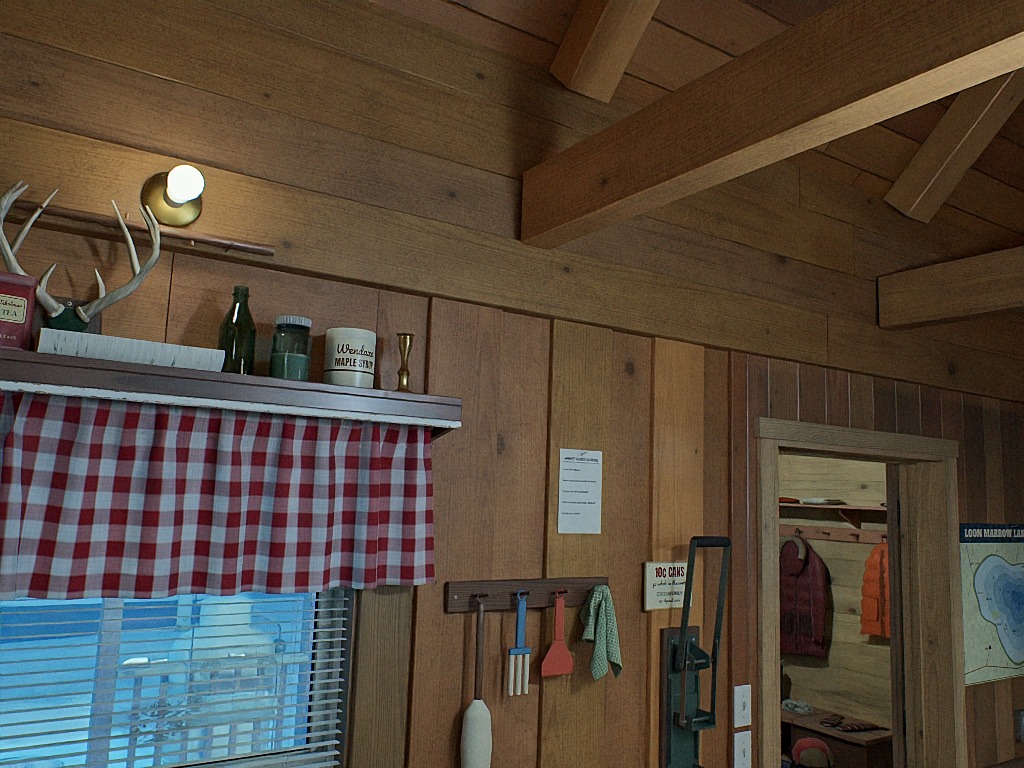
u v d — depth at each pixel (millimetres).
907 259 3104
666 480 2312
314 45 1841
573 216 1890
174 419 1512
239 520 1566
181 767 1671
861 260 2937
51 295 1508
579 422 2159
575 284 2156
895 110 1302
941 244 3249
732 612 2408
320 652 1838
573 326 2178
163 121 1645
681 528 2326
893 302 2868
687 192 1683
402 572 1756
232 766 1644
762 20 2363
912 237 3137
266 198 1716
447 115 2020
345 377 1674
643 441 2301
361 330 1697
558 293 2122
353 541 1711
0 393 1359
